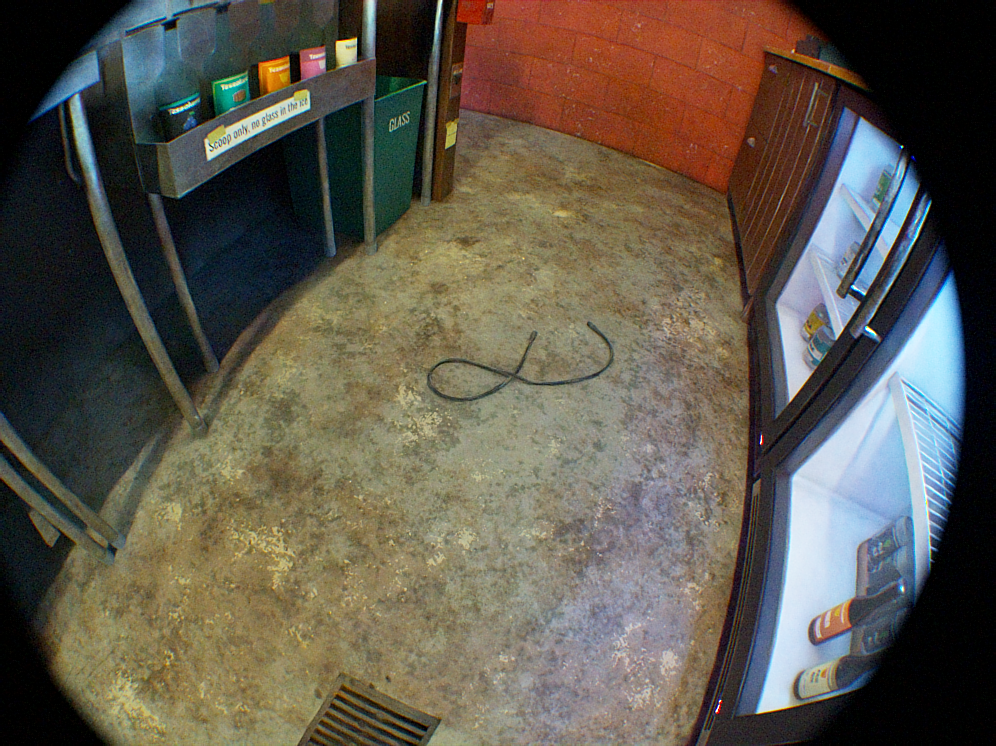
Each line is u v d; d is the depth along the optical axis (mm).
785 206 1009
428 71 1136
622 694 622
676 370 1114
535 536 816
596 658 668
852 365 542
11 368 658
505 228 1451
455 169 1721
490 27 1856
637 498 877
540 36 1801
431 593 735
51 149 556
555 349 1119
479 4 952
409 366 1048
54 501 708
